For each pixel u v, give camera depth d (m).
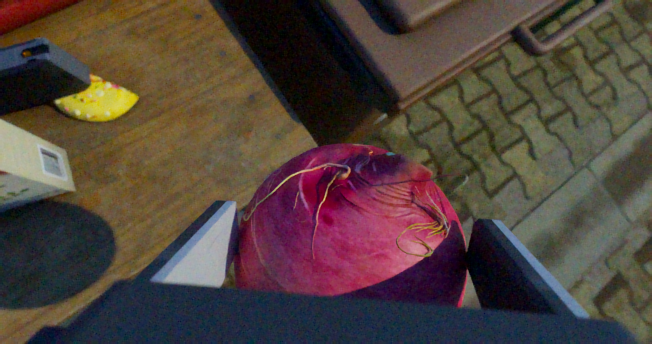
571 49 1.572
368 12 0.342
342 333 0.054
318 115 0.639
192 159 0.359
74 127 0.345
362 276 0.102
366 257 0.103
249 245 0.120
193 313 0.057
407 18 0.327
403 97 0.330
